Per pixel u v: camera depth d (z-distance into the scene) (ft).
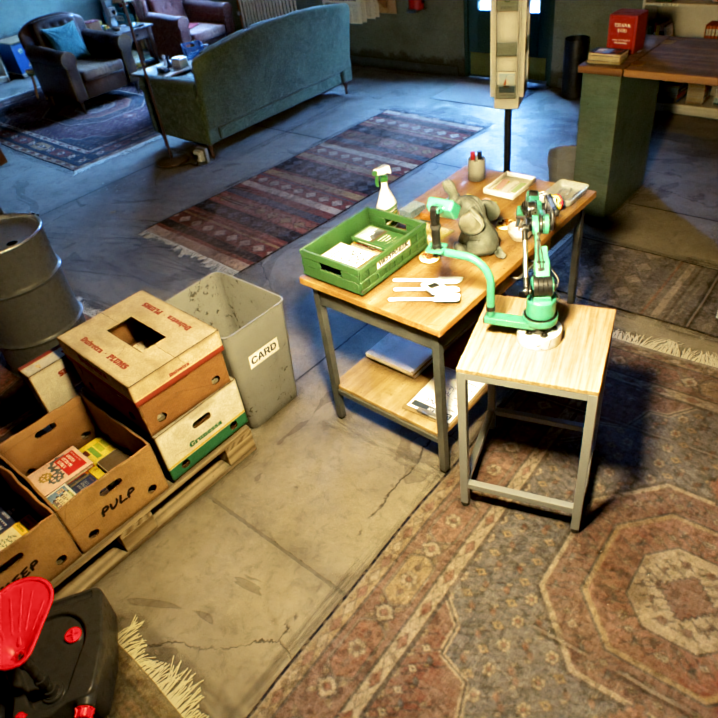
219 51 17.126
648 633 6.777
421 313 7.361
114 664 7.033
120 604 7.775
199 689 6.875
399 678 6.714
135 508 8.176
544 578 7.392
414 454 9.083
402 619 7.207
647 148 13.922
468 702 6.456
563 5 18.617
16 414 10.750
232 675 6.951
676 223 13.046
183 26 25.159
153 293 13.273
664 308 10.954
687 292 11.223
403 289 7.740
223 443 9.008
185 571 8.029
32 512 8.395
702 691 6.287
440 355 7.487
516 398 9.692
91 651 6.727
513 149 16.787
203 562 8.100
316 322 11.821
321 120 20.175
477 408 9.641
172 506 8.763
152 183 17.803
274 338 9.361
